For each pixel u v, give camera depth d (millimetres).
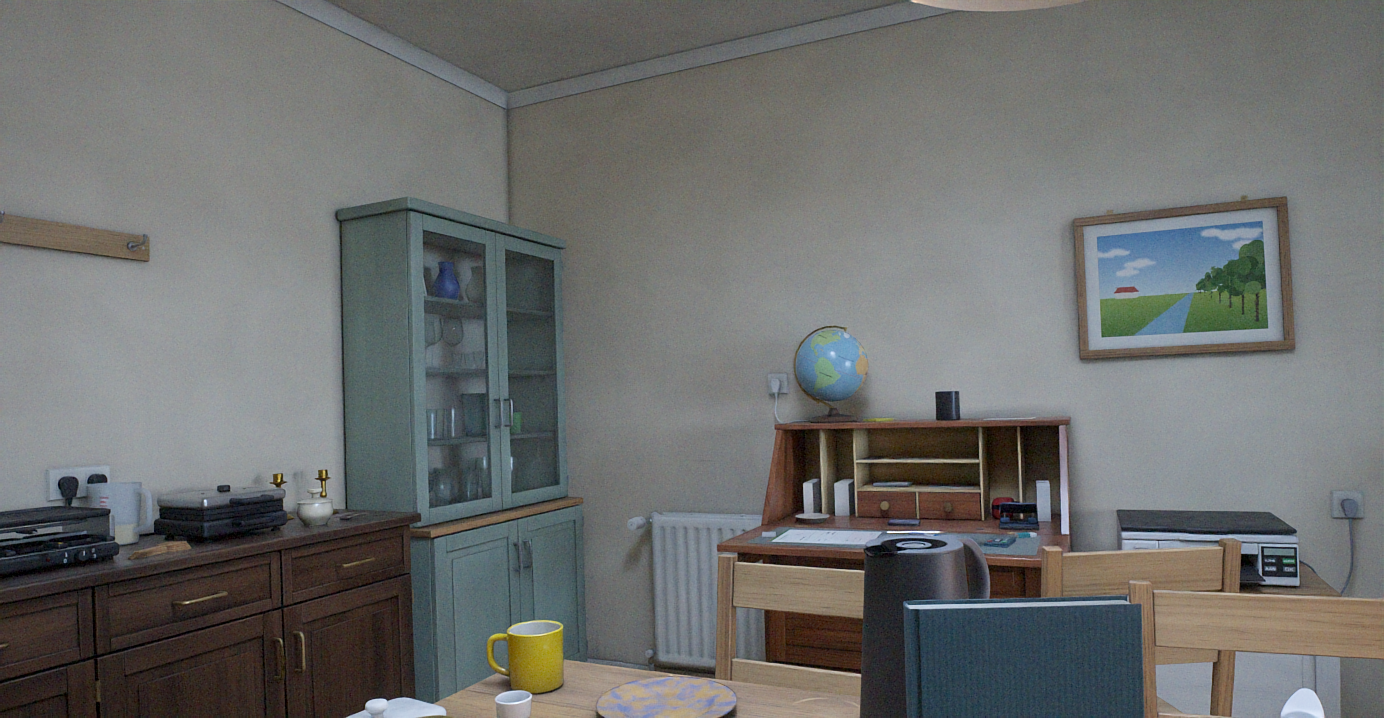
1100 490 2701
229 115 2492
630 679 1271
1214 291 2556
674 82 3386
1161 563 1547
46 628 1604
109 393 2144
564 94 3607
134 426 2201
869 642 967
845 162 3078
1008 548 2168
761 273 3216
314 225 2770
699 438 3323
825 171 3110
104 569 1701
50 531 1998
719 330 3290
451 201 3395
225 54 2484
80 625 1657
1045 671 640
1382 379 2377
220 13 2472
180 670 1851
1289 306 2460
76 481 2027
